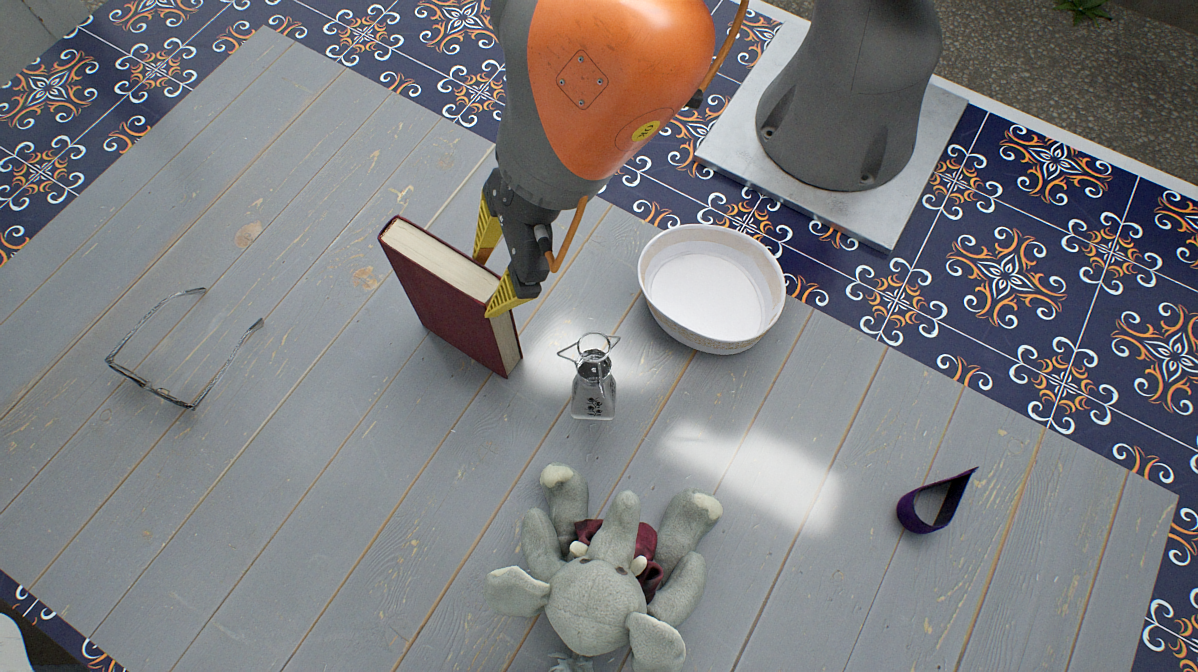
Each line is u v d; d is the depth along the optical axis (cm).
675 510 83.5
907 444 90.8
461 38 118.1
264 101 112.4
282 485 88.1
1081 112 229.5
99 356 94.9
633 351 95.7
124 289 98.9
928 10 89.1
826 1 85.4
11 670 76.8
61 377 93.6
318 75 114.6
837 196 103.9
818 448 90.5
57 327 96.5
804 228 103.7
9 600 82.7
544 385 93.6
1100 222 104.5
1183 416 92.6
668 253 100.3
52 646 164.4
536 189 57.4
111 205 104.4
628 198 105.6
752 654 80.8
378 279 99.8
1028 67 237.1
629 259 101.4
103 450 89.8
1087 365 95.4
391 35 118.3
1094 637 81.8
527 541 79.7
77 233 102.5
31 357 94.7
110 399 92.5
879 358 95.5
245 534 85.8
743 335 96.4
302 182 106.3
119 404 92.2
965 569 84.7
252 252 101.4
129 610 82.2
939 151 107.3
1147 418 92.5
